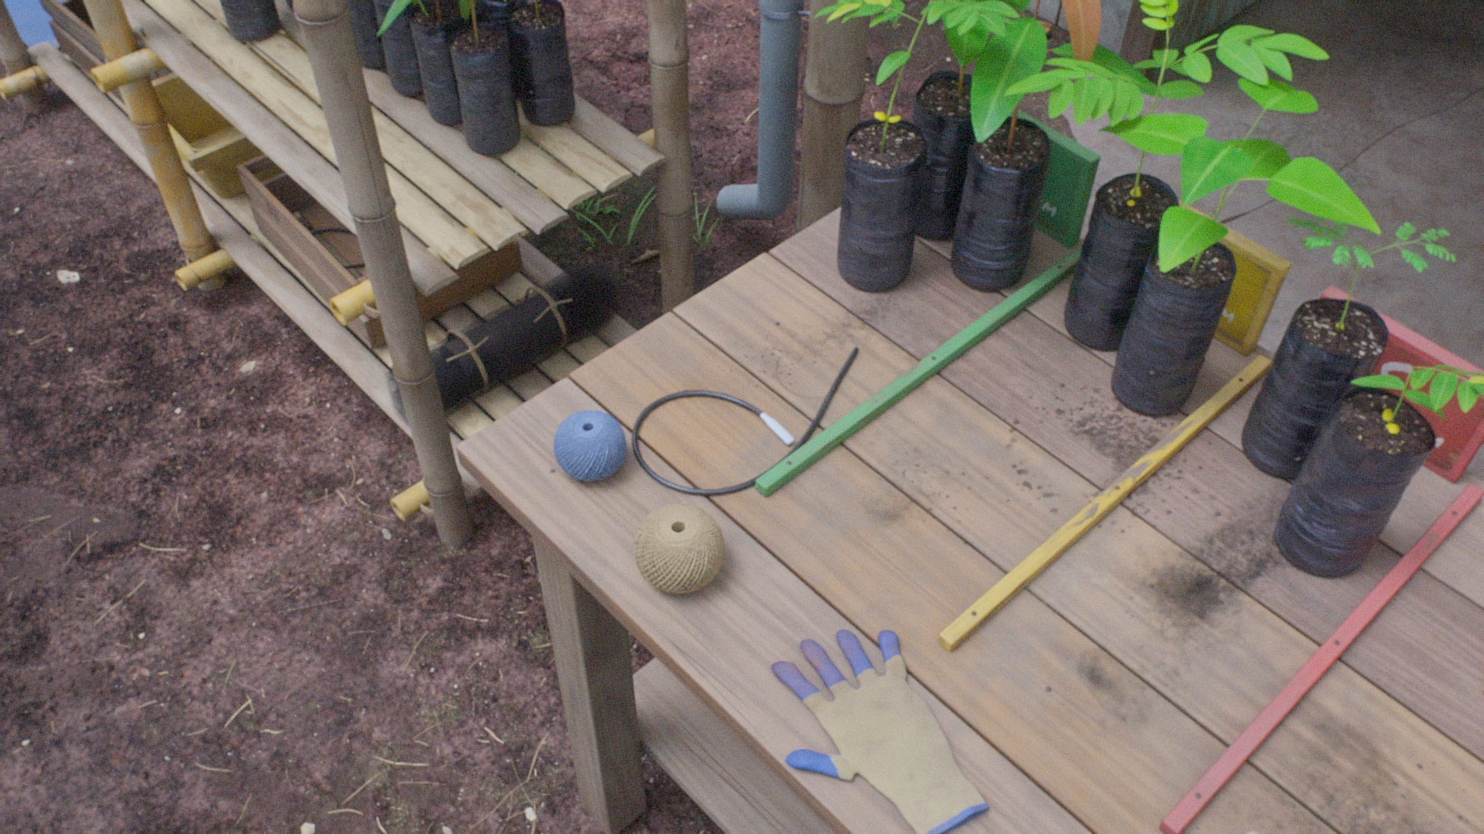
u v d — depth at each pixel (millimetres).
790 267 1565
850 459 1367
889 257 1490
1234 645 1222
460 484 2185
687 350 1470
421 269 1897
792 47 2347
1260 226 2849
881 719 1150
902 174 1405
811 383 1438
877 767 1124
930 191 1537
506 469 1355
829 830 1730
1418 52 3295
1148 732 1162
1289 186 1162
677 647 1217
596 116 2143
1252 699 1184
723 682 1193
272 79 2206
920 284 1544
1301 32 3353
